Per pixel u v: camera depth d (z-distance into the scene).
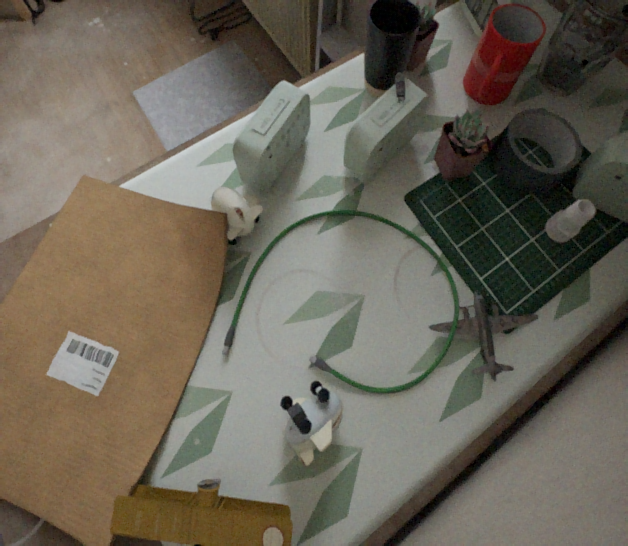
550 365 0.398
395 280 0.436
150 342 0.406
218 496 0.335
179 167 0.498
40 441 0.369
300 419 0.332
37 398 0.384
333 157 0.502
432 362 0.400
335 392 0.390
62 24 1.801
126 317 0.416
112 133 1.546
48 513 0.344
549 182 0.452
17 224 1.386
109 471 0.353
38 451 0.366
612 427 0.270
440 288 0.432
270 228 0.462
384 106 0.431
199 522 0.312
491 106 0.536
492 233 0.455
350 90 0.548
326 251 0.450
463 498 0.335
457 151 0.438
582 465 0.255
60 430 0.373
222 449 0.370
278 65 1.687
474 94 0.531
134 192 0.478
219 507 0.334
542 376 0.394
